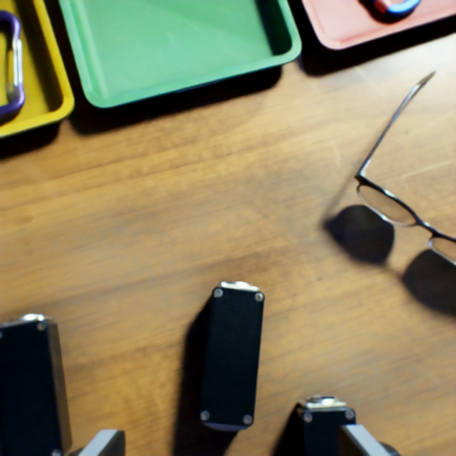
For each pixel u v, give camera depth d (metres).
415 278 0.397
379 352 0.383
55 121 0.383
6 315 0.372
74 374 0.367
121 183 0.397
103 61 0.414
